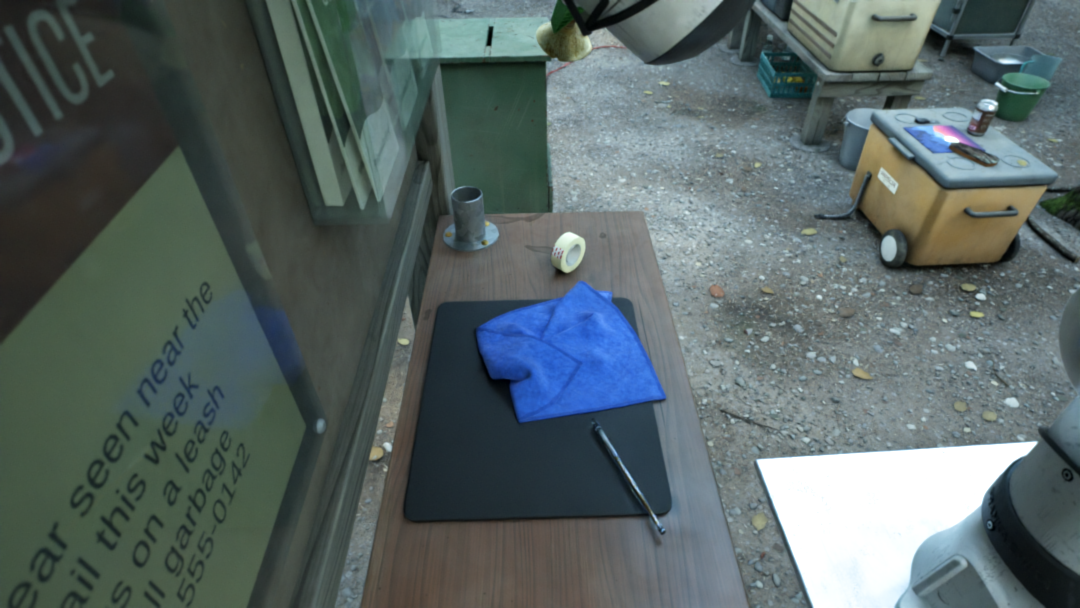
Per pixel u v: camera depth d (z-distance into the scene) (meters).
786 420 1.851
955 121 2.422
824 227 2.638
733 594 0.537
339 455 0.533
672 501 0.607
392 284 0.714
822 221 2.668
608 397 0.702
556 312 0.801
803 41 3.193
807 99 3.677
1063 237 2.562
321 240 0.518
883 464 0.625
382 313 0.675
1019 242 2.323
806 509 0.588
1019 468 0.442
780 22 3.521
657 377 0.727
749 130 3.370
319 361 0.506
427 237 1.044
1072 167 3.018
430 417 0.685
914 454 0.634
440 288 0.866
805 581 0.535
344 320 0.573
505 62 1.138
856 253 2.493
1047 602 0.412
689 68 4.083
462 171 1.284
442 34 1.220
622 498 0.606
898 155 2.354
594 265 0.903
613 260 0.912
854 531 0.570
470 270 0.897
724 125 3.412
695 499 0.609
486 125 1.219
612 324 0.795
